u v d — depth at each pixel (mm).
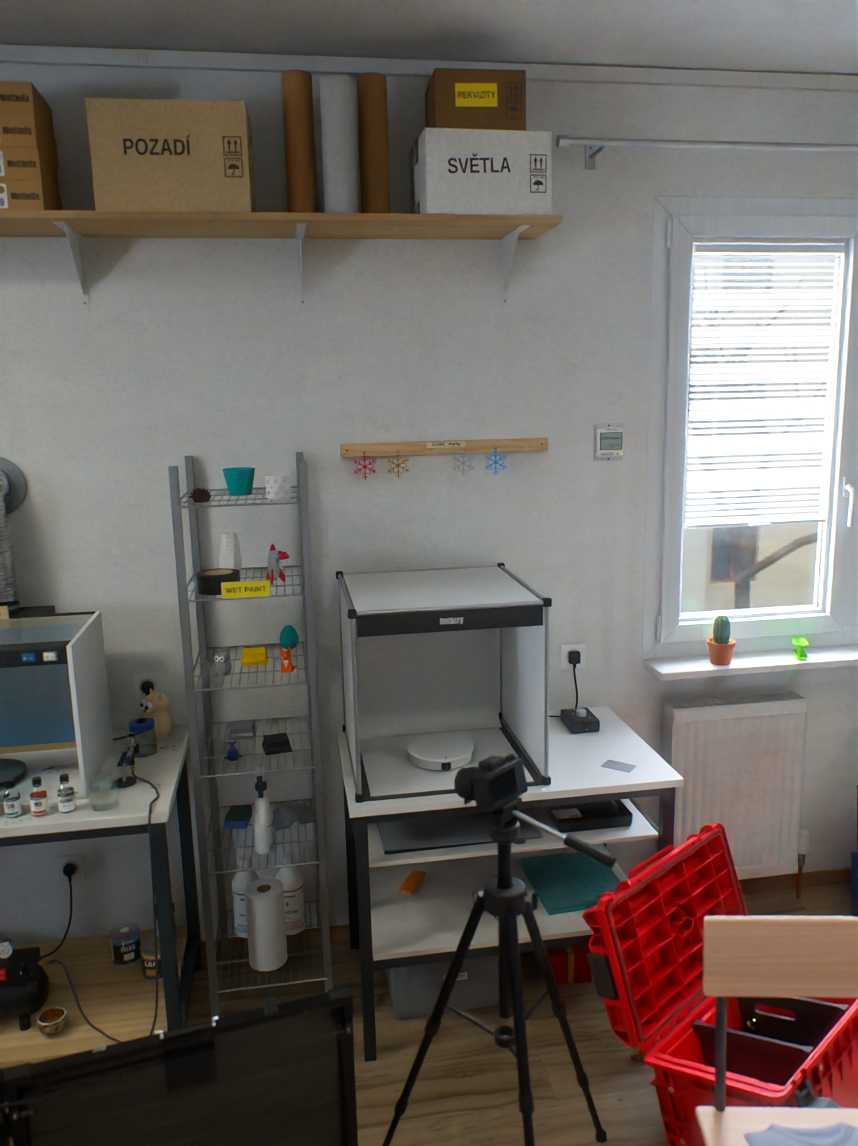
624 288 2742
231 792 2843
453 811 2358
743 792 3012
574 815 2598
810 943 1622
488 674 2839
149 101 2192
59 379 2530
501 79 2330
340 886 2966
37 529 2597
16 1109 1727
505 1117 2254
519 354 2728
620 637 2960
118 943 2645
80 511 2607
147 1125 1853
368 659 2765
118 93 2418
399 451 2709
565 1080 2370
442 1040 2526
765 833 3061
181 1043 1820
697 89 2665
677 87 2654
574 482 2833
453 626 2280
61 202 2401
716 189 2731
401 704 2810
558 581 2888
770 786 3024
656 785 2413
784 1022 2292
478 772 1767
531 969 2828
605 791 2392
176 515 2244
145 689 2703
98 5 2131
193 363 2580
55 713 2549
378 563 2780
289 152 2397
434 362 2691
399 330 2657
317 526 2727
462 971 2612
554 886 2702
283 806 2779
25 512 2583
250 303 2574
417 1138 2196
